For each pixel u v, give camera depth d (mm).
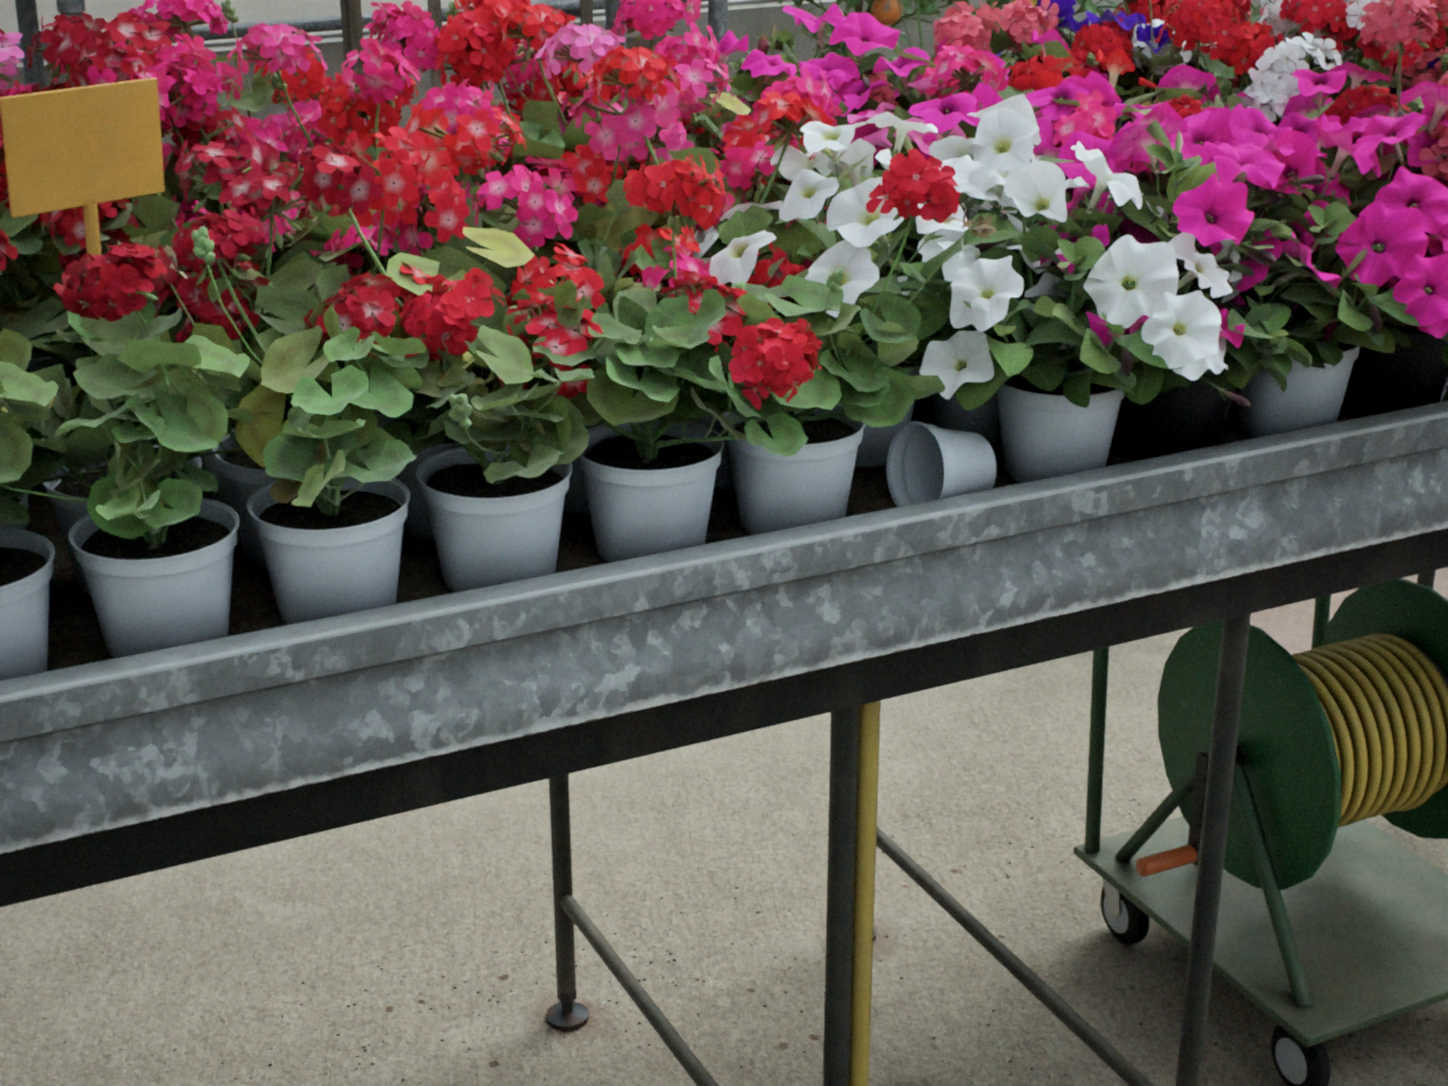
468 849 3363
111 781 1603
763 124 2038
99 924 3168
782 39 2610
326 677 1672
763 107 2053
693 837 3396
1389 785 2809
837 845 2037
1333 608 4191
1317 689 2781
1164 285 1844
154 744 1625
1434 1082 2824
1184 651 2901
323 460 1603
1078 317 1934
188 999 2995
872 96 2537
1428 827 2949
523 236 1934
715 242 2080
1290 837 2762
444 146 2027
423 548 1879
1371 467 2106
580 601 1737
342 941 3127
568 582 1732
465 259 1932
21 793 1579
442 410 1752
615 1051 2885
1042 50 2539
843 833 2030
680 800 3504
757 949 3108
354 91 2129
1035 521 1921
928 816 3457
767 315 1789
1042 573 1946
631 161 2252
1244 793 2784
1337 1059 2870
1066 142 2074
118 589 1624
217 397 1695
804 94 2094
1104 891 3127
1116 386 1901
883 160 2104
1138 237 2021
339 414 1688
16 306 1970
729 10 4991
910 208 1764
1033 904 3218
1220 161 1928
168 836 1670
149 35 2101
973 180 1949
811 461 1844
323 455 1606
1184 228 1877
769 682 1878
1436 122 2120
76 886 1650
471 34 2235
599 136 2045
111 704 1586
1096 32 2519
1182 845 3118
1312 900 2983
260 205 1828
